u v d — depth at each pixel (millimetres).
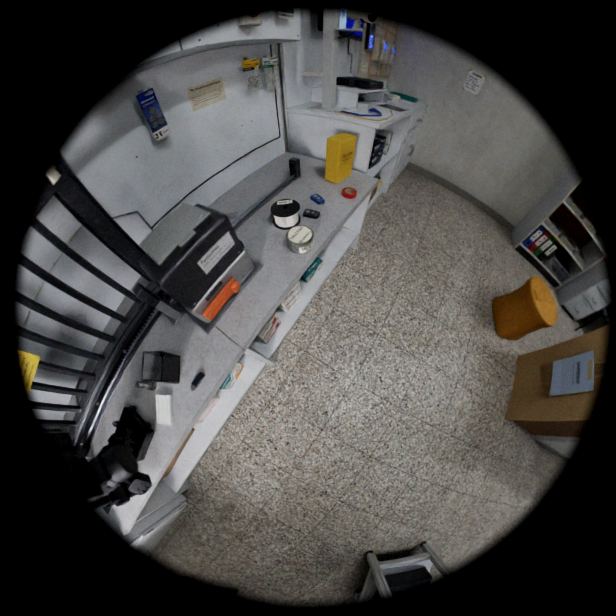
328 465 789
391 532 595
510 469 642
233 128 544
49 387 189
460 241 1348
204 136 476
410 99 965
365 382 954
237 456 797
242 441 831
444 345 1018
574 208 597
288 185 737
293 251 585
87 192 191
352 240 1108
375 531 608
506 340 1010
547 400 542
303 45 401
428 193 1596
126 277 515
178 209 339
